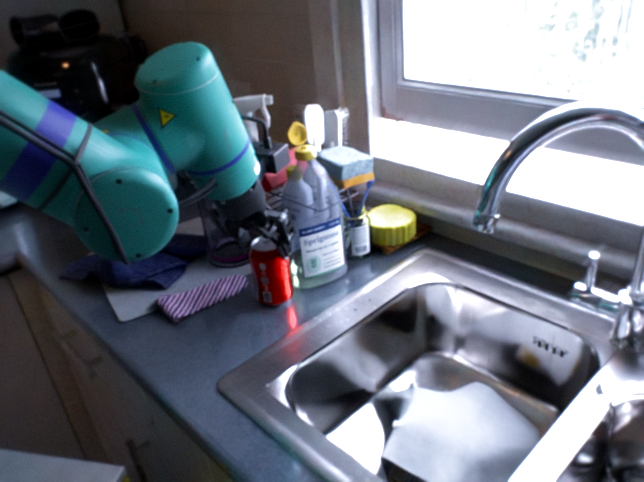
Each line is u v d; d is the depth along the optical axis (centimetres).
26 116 48.8
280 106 133.7
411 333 99.2
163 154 67.7
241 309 94.8
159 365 84.0
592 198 92.2
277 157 85.0
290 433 69.6
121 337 91.2
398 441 77.2
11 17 137.1
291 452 67.2
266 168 85.9
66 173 50.2
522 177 102.2
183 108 65.6
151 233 55.2
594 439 66.9
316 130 104.5
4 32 151.5
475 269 98.1
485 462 76.6
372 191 116.5
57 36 141.4
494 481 76.8
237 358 83.7
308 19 115.3
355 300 93.5
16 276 125.8
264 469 65.6
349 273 101.6
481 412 82.1
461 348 99.4
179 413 75.2
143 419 99.9
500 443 79.0
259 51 131.4
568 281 92.8
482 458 76.5
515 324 88.9
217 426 72.2
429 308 98.6
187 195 141.5
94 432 152.2
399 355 98.4
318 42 114.1
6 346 128.9
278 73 129.4
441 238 109.5
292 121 132.6
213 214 87.5
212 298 98.2
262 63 132.4
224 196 76.5
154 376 81.9
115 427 124.9
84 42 136.7
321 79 117.7
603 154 86.0
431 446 76.2
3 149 48.0
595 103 60.6
